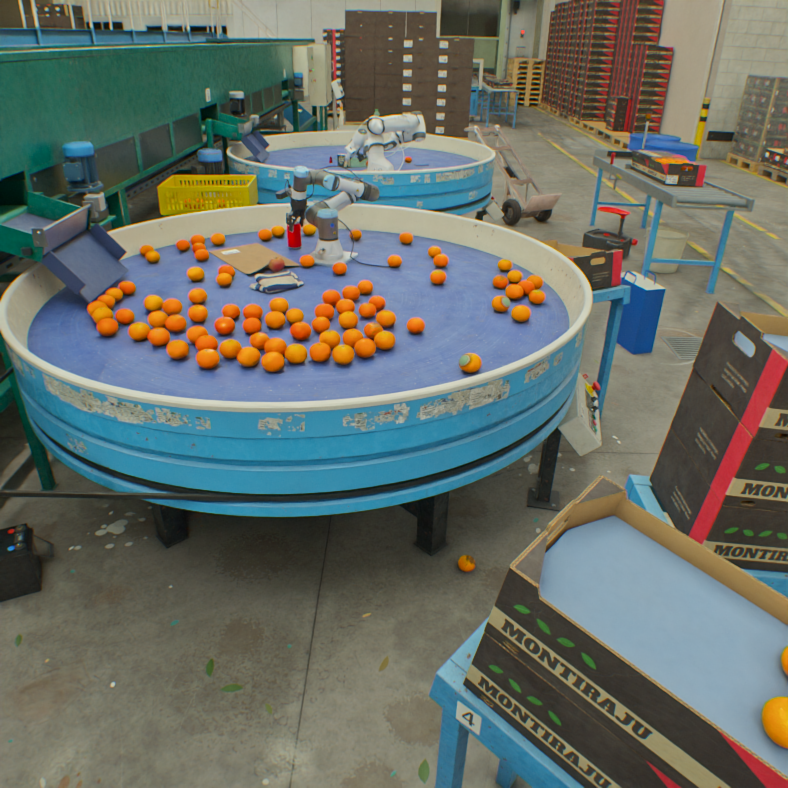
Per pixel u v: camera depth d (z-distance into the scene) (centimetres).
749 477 121.6
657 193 467.0
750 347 129.6
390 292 252.9
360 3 2137.5
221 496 164.7
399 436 162.1
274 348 197.1
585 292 223.4
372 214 330.9
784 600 96.3
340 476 163.3
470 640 117.4
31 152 254.4
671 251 523.5
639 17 1231.6
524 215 660.7
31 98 252.4
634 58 1243.3
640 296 379.6
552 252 265.9
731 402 126.0
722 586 101.8
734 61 1033.0
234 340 198.0
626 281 389.6
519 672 98.4
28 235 217.5
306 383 186.0
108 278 248.1
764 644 93.5
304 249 301.5
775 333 138.7
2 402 240.8
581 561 101.9
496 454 184.3
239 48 574.4
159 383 184.4
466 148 550.8
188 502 167.7
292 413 152.1
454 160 530.9
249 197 369.2
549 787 101.6
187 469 162.0
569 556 102.4
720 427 128.9
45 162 265.2
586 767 96.1
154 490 170.2
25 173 250.9
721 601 99.2
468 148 548.4
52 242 227.8
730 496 123.9
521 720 102.5
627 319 394.3
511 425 182.0
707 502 130.6
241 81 586.2
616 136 1219.8
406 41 1065.2
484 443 177.6
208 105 489.0
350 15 1228.0
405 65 1083.5
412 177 421.2
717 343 133.4
